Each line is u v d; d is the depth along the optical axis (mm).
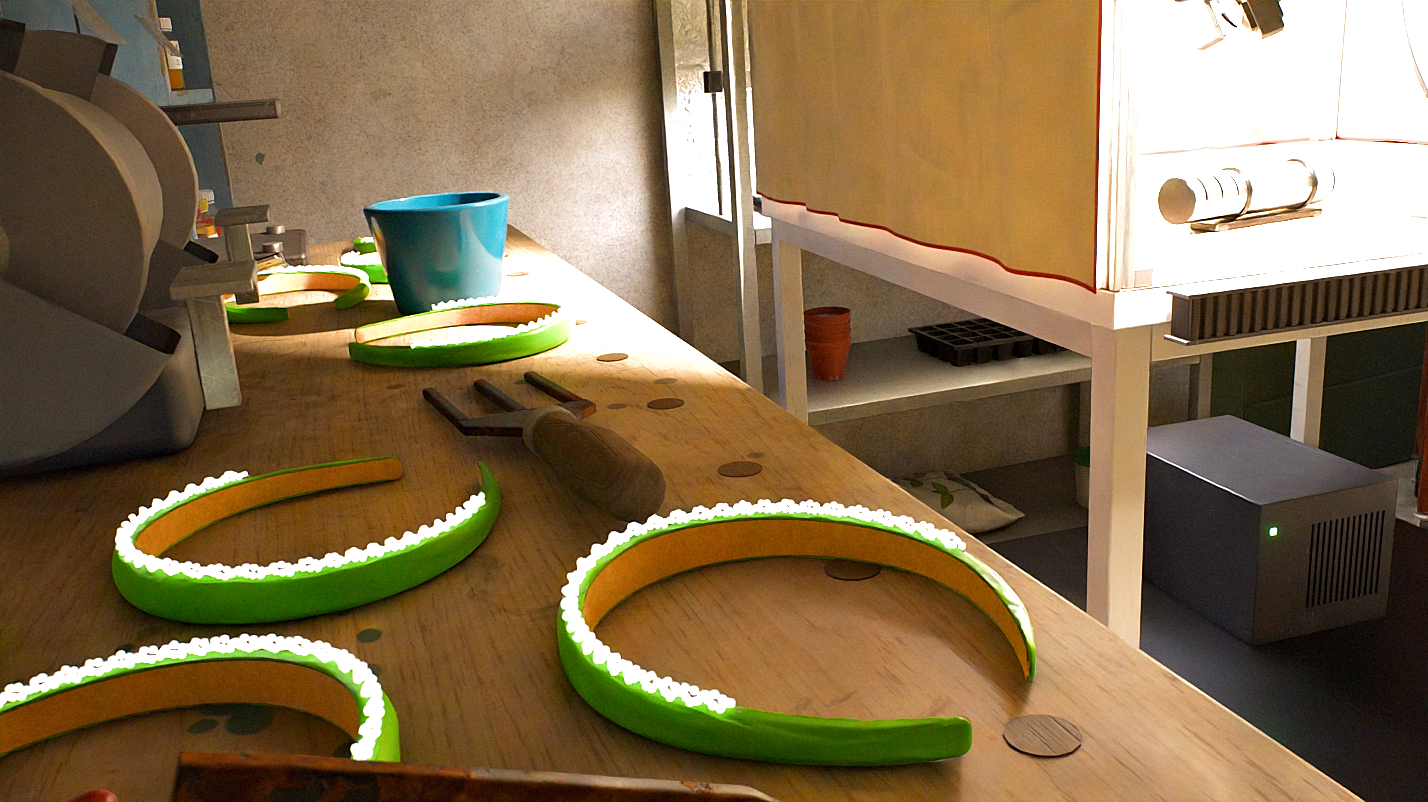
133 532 466
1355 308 1048
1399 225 1208
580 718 344
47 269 505
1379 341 2866
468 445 602
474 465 571
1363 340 2842
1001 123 1113
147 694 360
